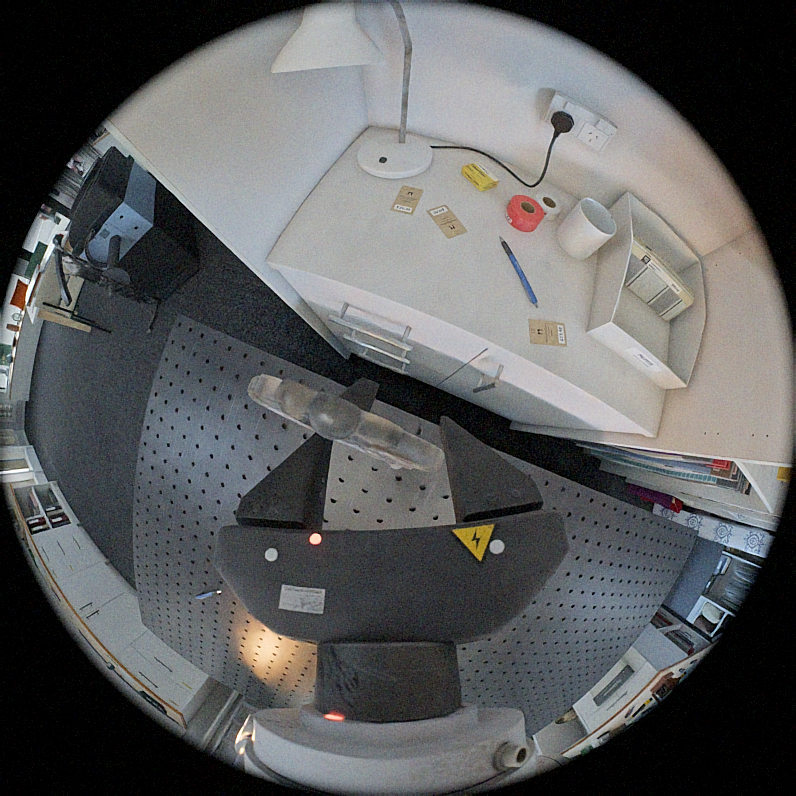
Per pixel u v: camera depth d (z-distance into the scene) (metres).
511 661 0.528
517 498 0.116
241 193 0.282
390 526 0.558
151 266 1.104
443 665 0.061
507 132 0.344
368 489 0.563
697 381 0.310
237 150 0.221
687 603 1.146
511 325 0.410
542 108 0.247
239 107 0.166
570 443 1.281
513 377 0.545
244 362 0.581
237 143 0.212
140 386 1.347
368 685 0.052
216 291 1.359
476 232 0.419
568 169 0.359
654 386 0.399
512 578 0.083
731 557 1.044
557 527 0.097
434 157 0.429
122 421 1.342
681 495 0.783
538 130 0.304
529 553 0.090
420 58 0.219
